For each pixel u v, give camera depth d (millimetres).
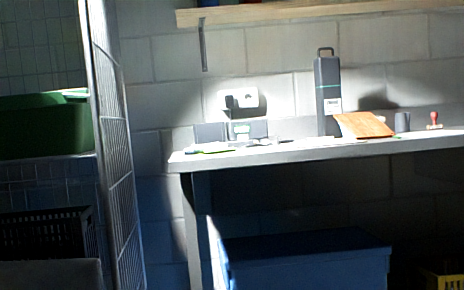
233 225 2534
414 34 2447
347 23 2429
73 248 2006
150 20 2394
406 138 1876
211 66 2431
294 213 2537
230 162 1808
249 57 2433
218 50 2423
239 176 2504
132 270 2098
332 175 2520
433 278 2126
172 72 2428
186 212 1856
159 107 2447
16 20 2304
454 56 2467
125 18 2389
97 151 1610
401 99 2484
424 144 1825
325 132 2280
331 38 2435
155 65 2421
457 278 2096
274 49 2432
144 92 2436
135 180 2488
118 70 2285
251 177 2506
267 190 2518
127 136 2382
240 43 2423
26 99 1731
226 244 2279
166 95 2441
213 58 2427
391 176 2531
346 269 2024
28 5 2299
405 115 2293
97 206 2427
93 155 1634
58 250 2005
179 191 2502
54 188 2478
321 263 2017
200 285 1892
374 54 2452
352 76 2462
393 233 2569
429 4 2343
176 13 2162
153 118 2453
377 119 2107
